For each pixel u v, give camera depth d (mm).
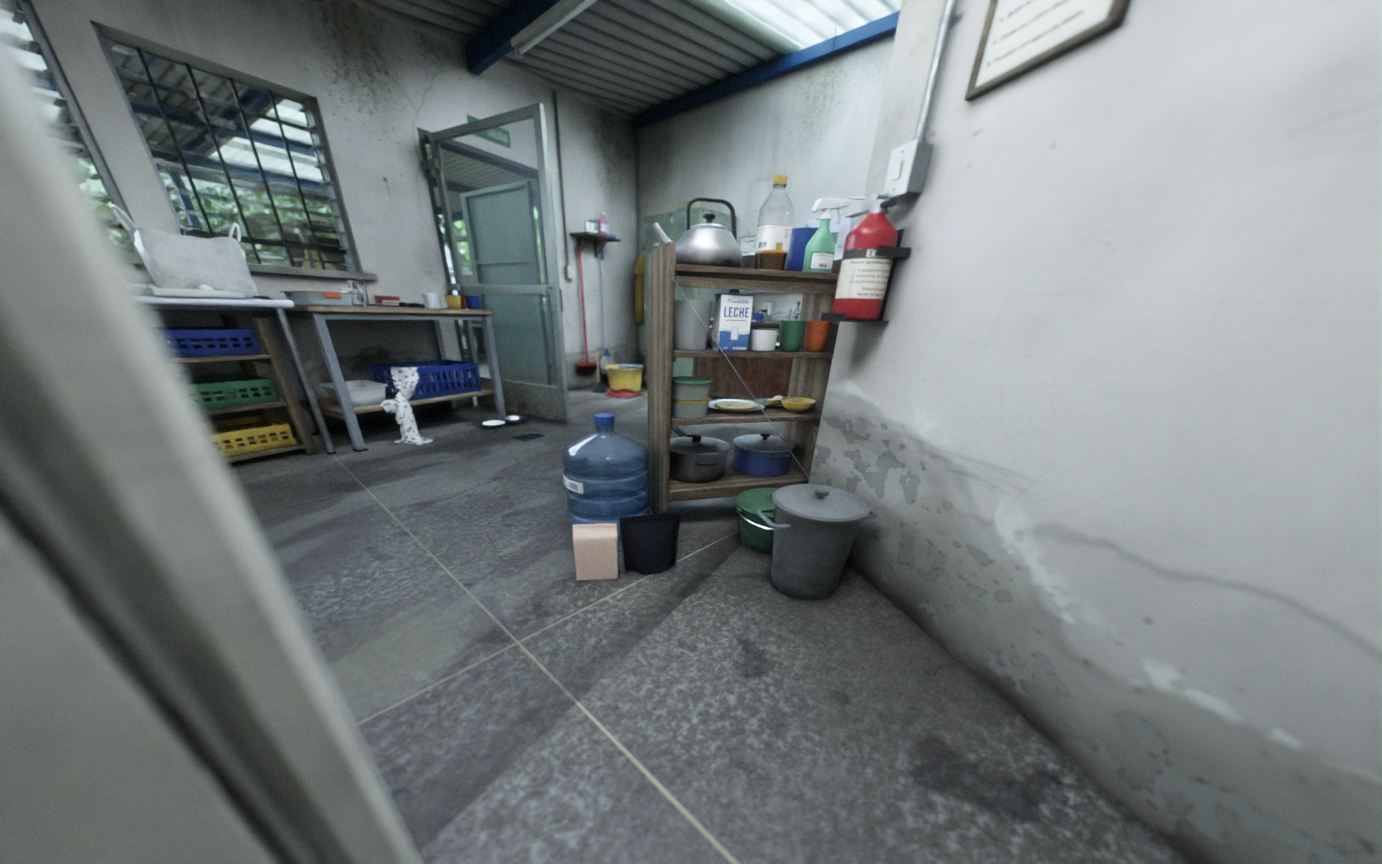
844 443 1260
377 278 2459
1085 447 675
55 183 151
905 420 1027
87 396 166
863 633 1011
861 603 1118
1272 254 484
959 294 862
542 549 1325
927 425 965
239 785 255
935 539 971
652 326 1313
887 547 1123
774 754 725
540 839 599
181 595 204
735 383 3440
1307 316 465
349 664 880
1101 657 678
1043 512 743
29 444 165
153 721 206
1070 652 721
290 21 1952
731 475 1529
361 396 2210
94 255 161
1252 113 489
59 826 190
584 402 3473
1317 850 489
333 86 2127
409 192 2515
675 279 1094
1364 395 436
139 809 211
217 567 212
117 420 174
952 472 913
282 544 1308
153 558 194
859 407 1182
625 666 896
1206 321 538
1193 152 536
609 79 3050
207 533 205
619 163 3752
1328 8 437
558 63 2813
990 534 842
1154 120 567
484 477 1873
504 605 1069
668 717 786
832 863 583
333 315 1919
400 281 2602
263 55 1913
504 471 1950
